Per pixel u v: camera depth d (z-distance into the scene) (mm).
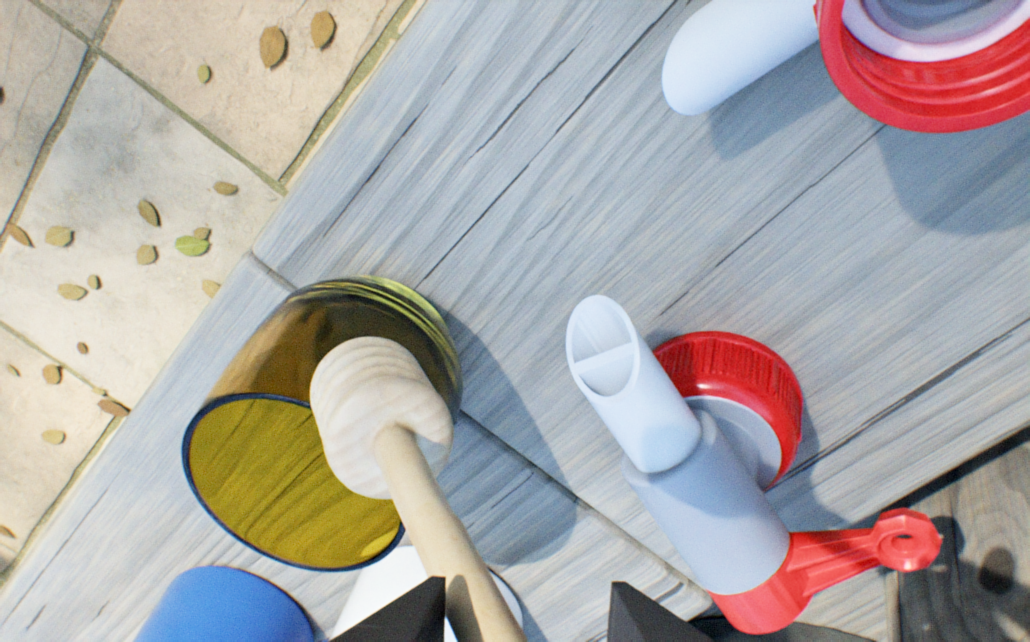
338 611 502
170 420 451
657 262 344
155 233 1527
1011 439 399
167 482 477
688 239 336
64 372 1761
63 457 1897
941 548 392
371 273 377
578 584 447
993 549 370
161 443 462
